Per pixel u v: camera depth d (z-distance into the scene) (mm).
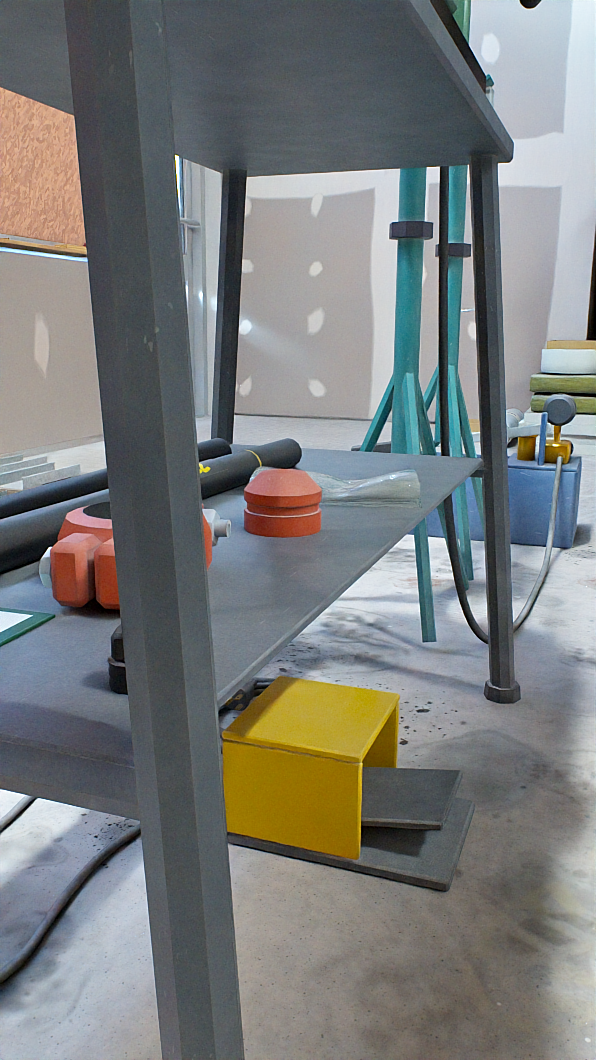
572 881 750
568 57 3809
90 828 823
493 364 1011
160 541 283
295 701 839
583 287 3986
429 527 1987
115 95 261
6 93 3093
